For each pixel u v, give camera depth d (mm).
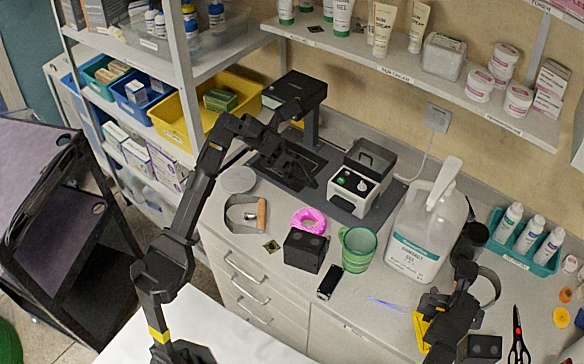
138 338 1001
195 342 1003
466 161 1173
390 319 944
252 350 990
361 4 1078
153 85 1638
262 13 1349
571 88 782
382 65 905
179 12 893
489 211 1171
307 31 1030
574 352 701
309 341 1325
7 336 1524
